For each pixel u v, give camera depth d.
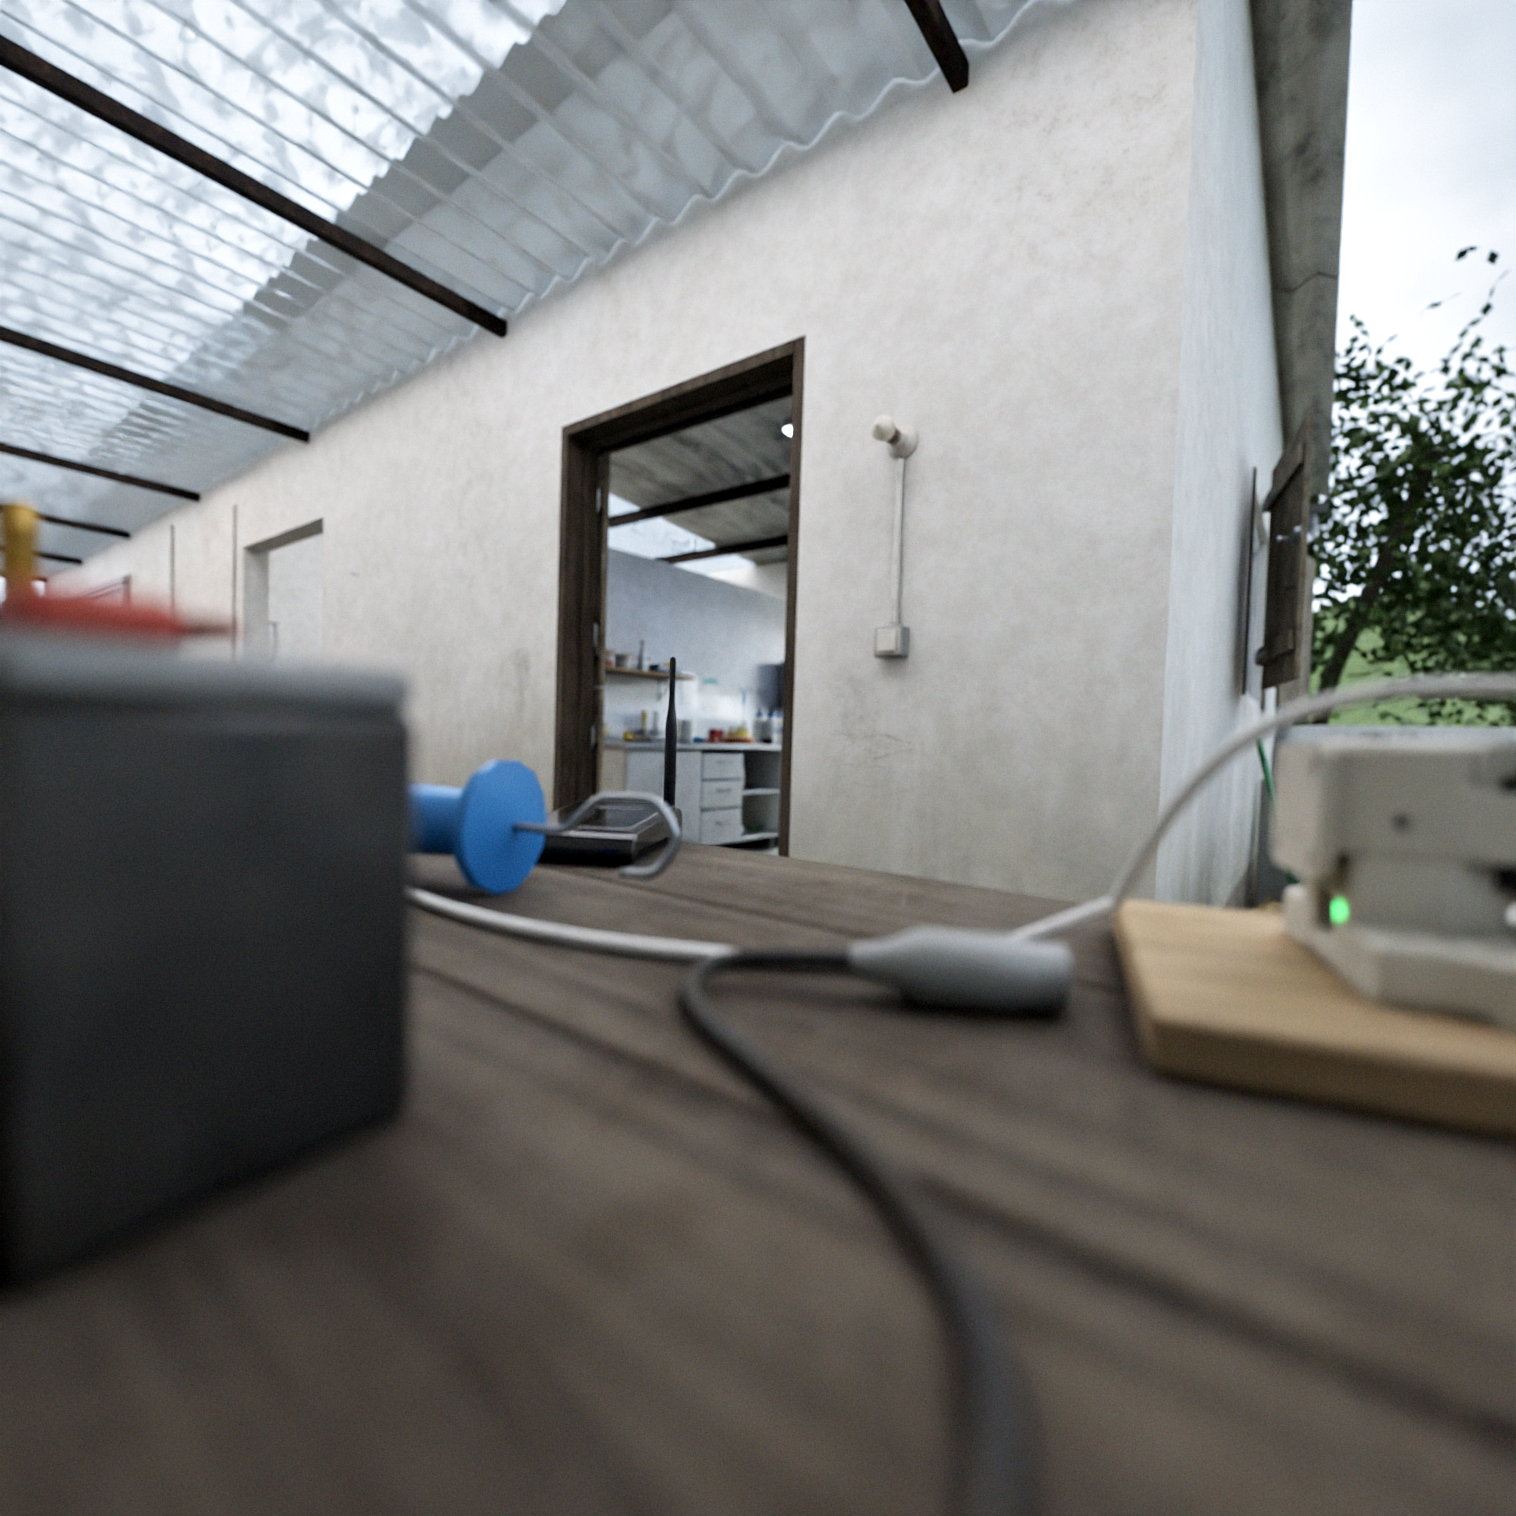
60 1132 0.106
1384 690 0.209
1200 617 1.923
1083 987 0.251
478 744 3.120
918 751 1.872
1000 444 1.740
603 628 2.903
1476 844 0.202
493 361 3.040
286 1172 0.134
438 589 3.316
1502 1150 0.155
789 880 0.423
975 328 1.776
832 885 0.412
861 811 1.975
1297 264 3.262
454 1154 0.141
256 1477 0.080
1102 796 1.605
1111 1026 0.217
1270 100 2.553
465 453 3.174
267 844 0.128
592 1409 0.089
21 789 0.101
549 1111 0.159
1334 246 3.145
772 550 7.816
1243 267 2.395
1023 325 1.706
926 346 1.855
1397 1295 0.112
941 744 1.834
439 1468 0.081
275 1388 0.091
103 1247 0.111
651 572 5.652
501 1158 0.141
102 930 0.109
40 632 0.104
